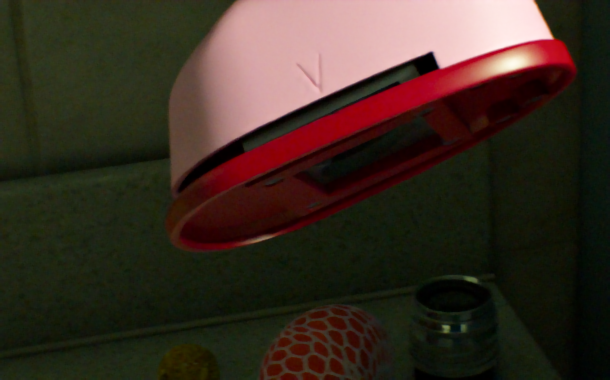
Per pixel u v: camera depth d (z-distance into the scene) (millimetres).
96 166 898
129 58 876
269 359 777
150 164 889
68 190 874
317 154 430
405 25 430
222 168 426
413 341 841
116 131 892
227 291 920
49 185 872
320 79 430
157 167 884
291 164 432
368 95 433
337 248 925
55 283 894
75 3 857
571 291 1001
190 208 432
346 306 790
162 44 877
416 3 432
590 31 909
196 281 913
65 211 878
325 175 473
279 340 779
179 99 451
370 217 921
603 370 968
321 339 767
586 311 983
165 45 878
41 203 873
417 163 482
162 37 876
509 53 425
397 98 419
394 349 888
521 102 464
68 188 873
